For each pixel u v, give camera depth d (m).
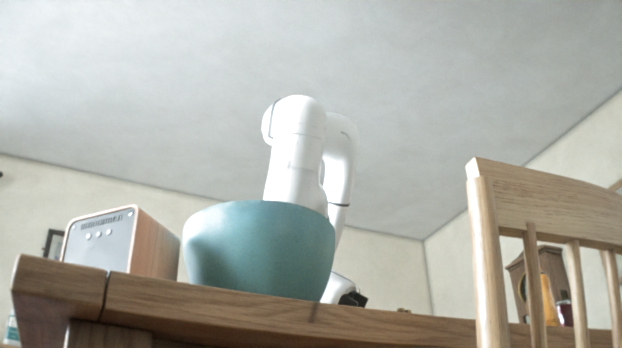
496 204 0.500
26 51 2.383
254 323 0.444
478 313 0.449
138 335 0.431
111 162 3.192
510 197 0.512
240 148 3.123
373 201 3.690
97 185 3.265
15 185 3.007
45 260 0.390
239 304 0.447
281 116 0.823
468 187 0.506
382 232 4.092
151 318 0.413
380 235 4.084
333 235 0.618
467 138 3.115
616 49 2.506
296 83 2.680
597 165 2.832
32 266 0.382
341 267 3.774
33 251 2.865
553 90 2.769
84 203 3.163
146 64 2.517
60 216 3.049
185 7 2.242
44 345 0.493
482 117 2.953
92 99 2.704
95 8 2.207
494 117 2.955
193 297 0.432
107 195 3.262
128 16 2.261
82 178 3.240
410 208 3.793
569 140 3.067
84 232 0.536
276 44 2.453
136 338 0.429
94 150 3.081
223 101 2.771
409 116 2.929
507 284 3.286
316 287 0.576
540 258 2.893
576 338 0.487
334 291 0.739
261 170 3.323
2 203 2.913
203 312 0.429
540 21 2.360
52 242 2.938
